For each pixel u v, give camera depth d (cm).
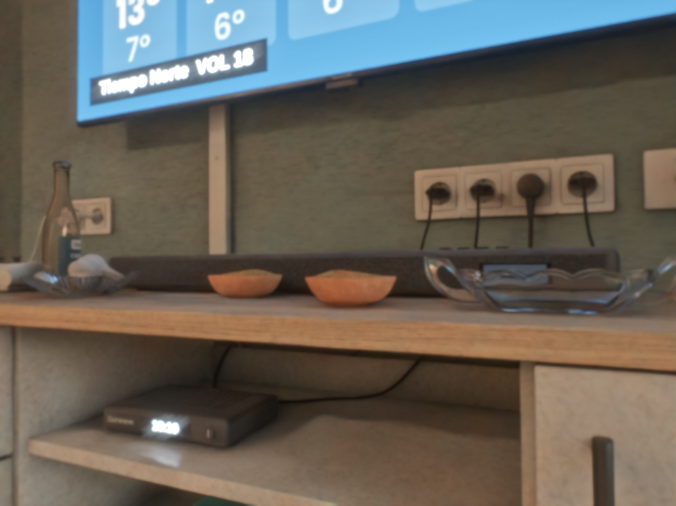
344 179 90.9
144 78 98.5
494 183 79.0
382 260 65.9
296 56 84.2
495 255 59.7
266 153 98.0
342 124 91.3
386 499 45.3
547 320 38.3
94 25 104.7
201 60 92.6
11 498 61.3
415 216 84.3
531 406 37.1
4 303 60.5
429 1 74.9
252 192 99.2
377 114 88.5
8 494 61.0
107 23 103.1
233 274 64.4
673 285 64.9
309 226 93.7
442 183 83.3
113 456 56.1
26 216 127.8
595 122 74.1
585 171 73.7
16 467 61.3
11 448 61.4
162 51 96.7
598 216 73.7
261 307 52.0
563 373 34.6
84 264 70.7
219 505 65.1
